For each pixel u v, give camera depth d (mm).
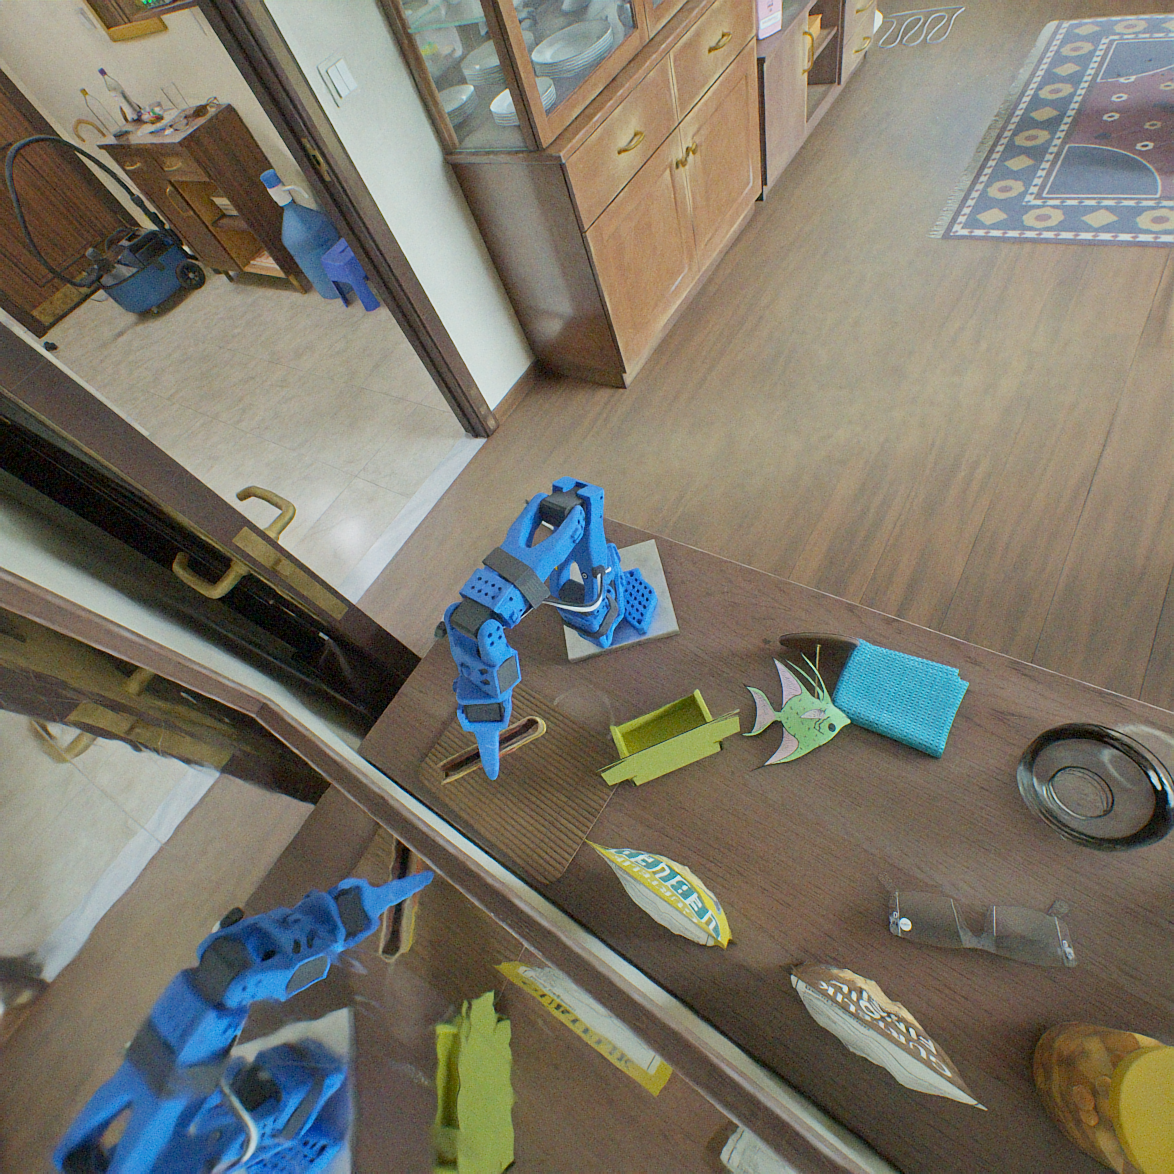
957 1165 449
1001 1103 460
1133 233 1938
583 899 614
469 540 2056
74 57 3248
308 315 3284
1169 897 494
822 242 2372
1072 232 2016
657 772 643
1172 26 2457
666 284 2169
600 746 690
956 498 1632
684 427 2053
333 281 3130
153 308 3840
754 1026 523
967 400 1790
